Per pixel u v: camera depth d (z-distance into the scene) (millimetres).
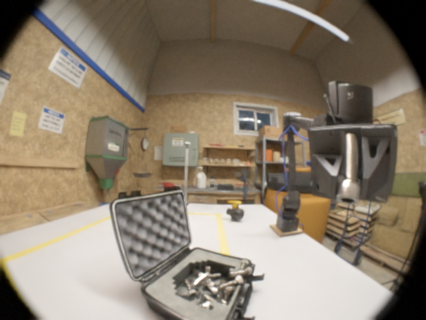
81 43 681
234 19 2001
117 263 288
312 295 152
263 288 231
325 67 2241
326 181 77
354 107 89
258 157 2586
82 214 557
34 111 451
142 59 2163
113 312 116
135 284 226
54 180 763
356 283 102
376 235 645
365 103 74
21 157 366
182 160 2348
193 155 2349
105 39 1010
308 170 1146
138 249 215
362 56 905
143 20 1604
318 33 1587
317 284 181
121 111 1900
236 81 2639
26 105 345
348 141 67
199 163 2611
